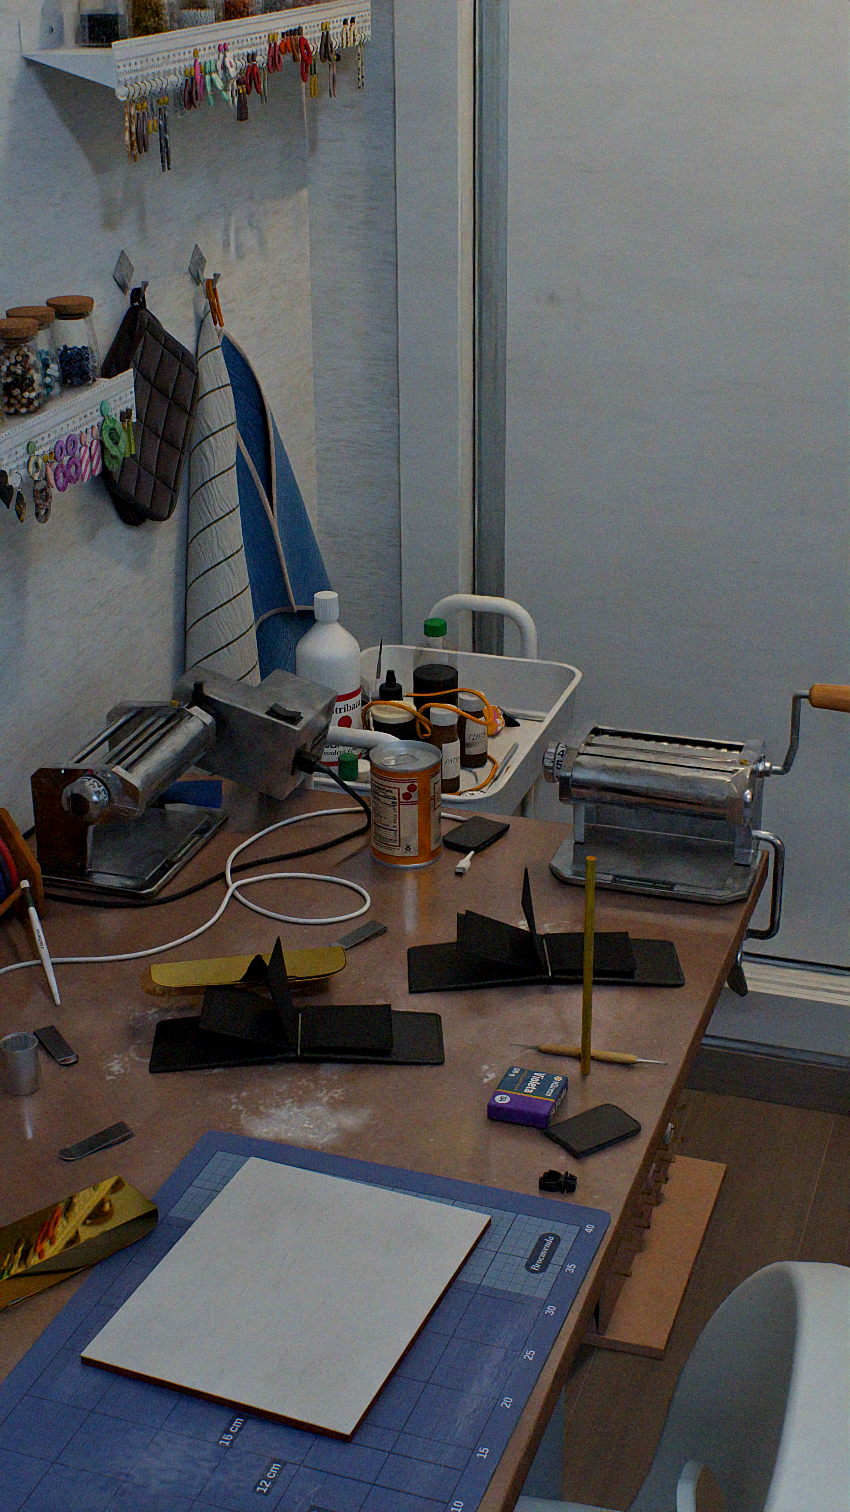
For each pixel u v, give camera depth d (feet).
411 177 8.699
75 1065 5.717
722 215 8.583
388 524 9.397
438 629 8.513
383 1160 5.289
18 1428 4.383
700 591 9.252
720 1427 4.803
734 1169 9.390
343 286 9.025
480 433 9.297
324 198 8.898
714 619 9.283
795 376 8.745
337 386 9.216
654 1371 8.147
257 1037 5.695
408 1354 4.589
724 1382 4.819
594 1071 5.667
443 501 9.224
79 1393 4.482
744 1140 9.600
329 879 6.718
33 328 6.289
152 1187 5.190
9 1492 4.212
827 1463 3.894
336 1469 4.264
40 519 6.308
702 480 9.051
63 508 7.150
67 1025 5.912
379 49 8.573
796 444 8.856
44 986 6.117
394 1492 4.203
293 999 6.036
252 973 5.875
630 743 6.715
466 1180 5.206
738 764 6.478
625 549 9.289
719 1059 9.886
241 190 8.249
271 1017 5.803
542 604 9.523
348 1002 6.018
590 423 9.113
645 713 9.569
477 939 6.124
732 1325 4.828
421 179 8.689
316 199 8.911
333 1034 5.746
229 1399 4.426
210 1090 5.595
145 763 6.599
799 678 9.262
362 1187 5.122
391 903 6.583
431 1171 5.243
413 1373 4.532
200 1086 5.614
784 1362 4.341
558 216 8.803
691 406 8.938
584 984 5.535
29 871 6.434
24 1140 5.385
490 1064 5.704
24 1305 4.772
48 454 6.324
